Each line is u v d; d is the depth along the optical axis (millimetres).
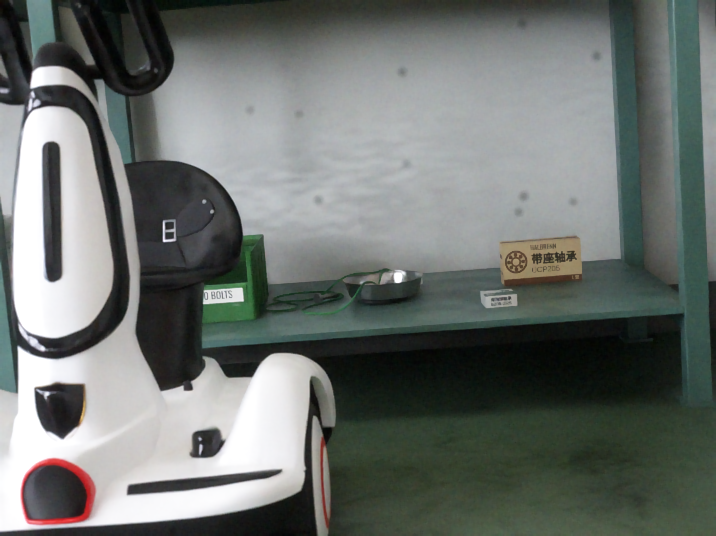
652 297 2163
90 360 1388
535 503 1687
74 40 2588
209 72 2593
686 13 1993
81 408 1380
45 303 1385
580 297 2214
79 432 1379
